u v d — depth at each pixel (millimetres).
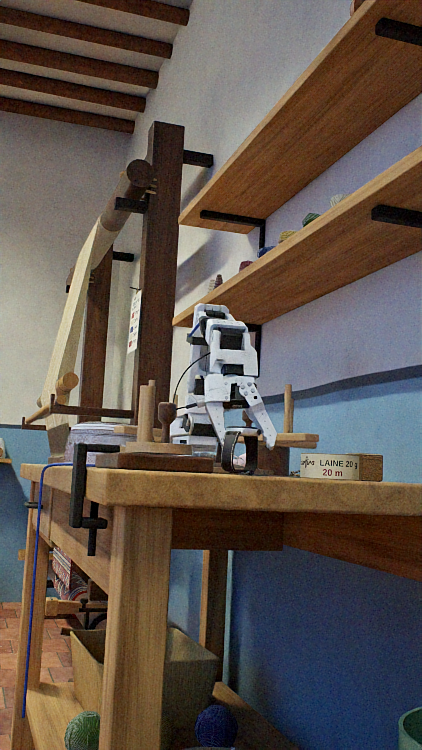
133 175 2600
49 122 4594
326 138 1681
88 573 1105
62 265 4521
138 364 2633
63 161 4594
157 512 865
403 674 1357
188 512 1706
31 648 2016
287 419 1299
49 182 4553
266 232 2224
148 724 835
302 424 1865
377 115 1563
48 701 1903
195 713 1751
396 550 1305
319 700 1655
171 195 2736
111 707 827
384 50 1326
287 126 1632
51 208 4539
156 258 2692
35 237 4490
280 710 1843
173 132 2766
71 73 4057
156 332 2661
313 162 1813
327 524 1561
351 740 1510
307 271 1597
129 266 4310
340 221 1276
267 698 1924
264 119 1642
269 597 1968
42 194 4532
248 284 1732
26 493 4311
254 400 966
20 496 4299
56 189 4561
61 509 1479
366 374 1580
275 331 2089
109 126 4516
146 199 2749
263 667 1966
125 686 832
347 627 1565
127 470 832
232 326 1039
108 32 3611
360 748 1475
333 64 1379
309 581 1752
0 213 4443
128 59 3890
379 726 1417
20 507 4292
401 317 1468
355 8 1290
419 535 1243
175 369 3107
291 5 2189
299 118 1593
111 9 3472
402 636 1370
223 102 2773
